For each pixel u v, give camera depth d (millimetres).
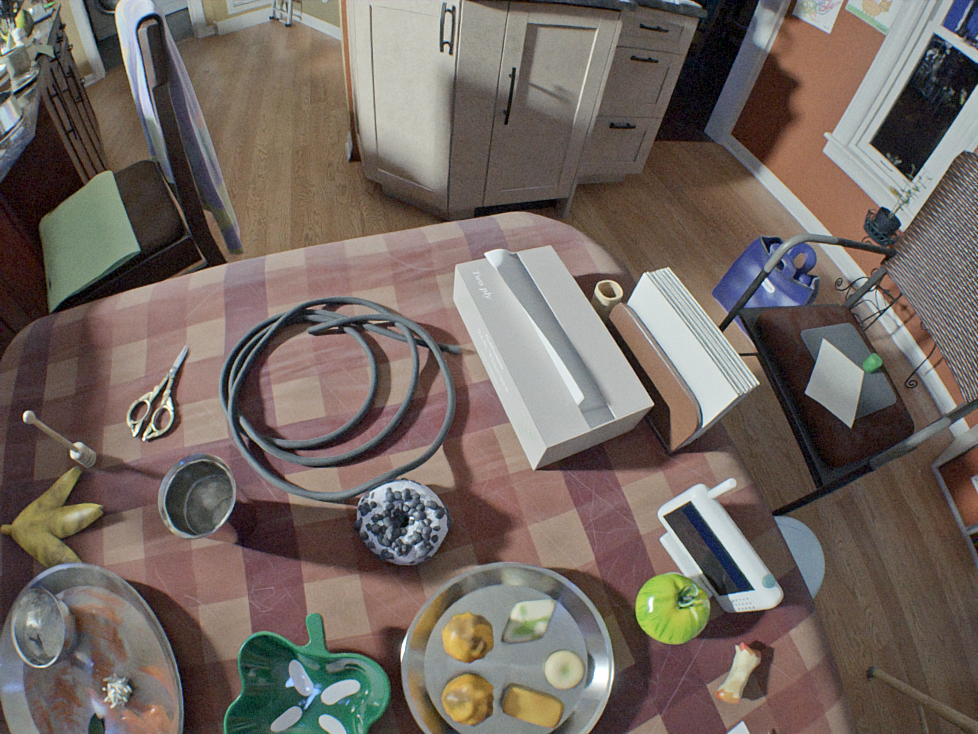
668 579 341
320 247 564
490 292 481
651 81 1526
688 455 455
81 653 265
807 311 1046
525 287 514
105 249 689
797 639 342
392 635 338
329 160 1931
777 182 2240
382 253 563
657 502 430
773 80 2027
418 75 1238
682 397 413
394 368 485
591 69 1279
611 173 1884
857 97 1574
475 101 1270
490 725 301
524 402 411
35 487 340
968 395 745
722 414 405
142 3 513
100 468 372
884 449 865
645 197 2025
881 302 1781
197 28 2908
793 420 909
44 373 410
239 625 321
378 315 502
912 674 880
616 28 1169
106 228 716
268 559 358
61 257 668
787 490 1249
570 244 615
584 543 401
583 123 1459
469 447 445
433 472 426
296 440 426
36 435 370
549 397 417
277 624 328
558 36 1160
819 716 294
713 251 1864
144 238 722
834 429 841
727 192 2187
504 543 395
